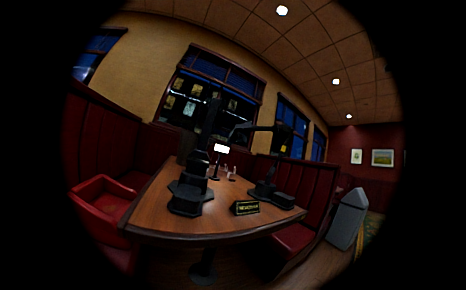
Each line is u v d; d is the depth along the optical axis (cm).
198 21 112.1
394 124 98.5
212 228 22.2
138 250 19.7
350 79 119.4
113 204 27.0
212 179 67.6
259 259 49.5
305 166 90.7
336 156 290.4
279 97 197.6
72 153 15.4
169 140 111.5
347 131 266.7
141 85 94.5
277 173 118.9
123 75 81.2
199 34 123.5
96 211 13.9
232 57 149.3
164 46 102.2
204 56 131.6
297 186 89.1
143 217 16.3
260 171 144.0
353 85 126.0
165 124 112.2
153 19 85.1
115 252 11.5
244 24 111.4
